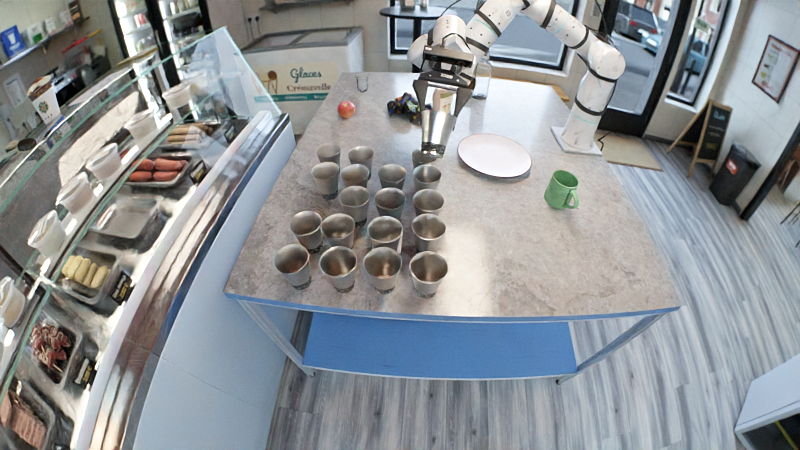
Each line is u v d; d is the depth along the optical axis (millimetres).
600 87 914
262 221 827
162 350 516
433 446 1070
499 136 1112
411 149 1075
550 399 1185
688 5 1690
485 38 829
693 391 1056
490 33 822
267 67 2161
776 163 1475
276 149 1093
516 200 898
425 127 639
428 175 872
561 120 1291
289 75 2216
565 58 2606
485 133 1119
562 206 860
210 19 1883
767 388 737
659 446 902
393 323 1253
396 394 1236
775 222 1991
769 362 983
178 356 568
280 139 1118
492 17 798
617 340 853
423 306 657
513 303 658
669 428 953
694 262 1689
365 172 855
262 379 1000
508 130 1192
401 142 1106
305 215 731
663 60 2220
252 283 684
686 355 1219
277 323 1163
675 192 2263
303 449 1037
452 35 729
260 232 798
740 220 2009
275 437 1061
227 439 709
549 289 681
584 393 1183
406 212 857
